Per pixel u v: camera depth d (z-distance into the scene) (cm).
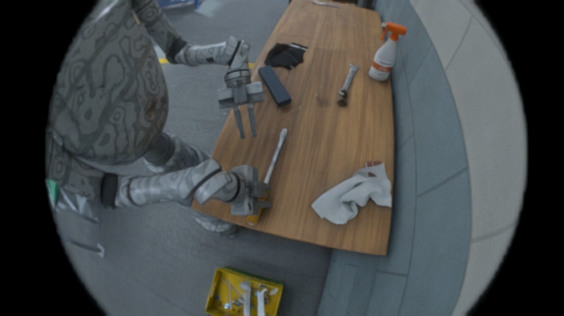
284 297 116.5
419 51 54.0
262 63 81.6
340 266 97.6
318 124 67.5
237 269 123.8
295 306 113.5
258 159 62.3
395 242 49.8
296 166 61.1
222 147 64.3
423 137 48.0
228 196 38.5
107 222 134.6
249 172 45.7
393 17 82.9
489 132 22.5
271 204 53.4
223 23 257.2
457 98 33.4
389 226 52.4
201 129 174.6
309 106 70.9
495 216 17.5
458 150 31.8
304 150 63.4
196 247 131.0
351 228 52.7
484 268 15.2
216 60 47.5
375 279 53.5
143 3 35.8
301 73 78.4
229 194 38.3
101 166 159.2
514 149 15.1
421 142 48.7
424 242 36.2
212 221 112.8
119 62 31.8
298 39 89.4
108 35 26.2
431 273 29.4
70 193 143.4
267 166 61.2
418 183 46.3
